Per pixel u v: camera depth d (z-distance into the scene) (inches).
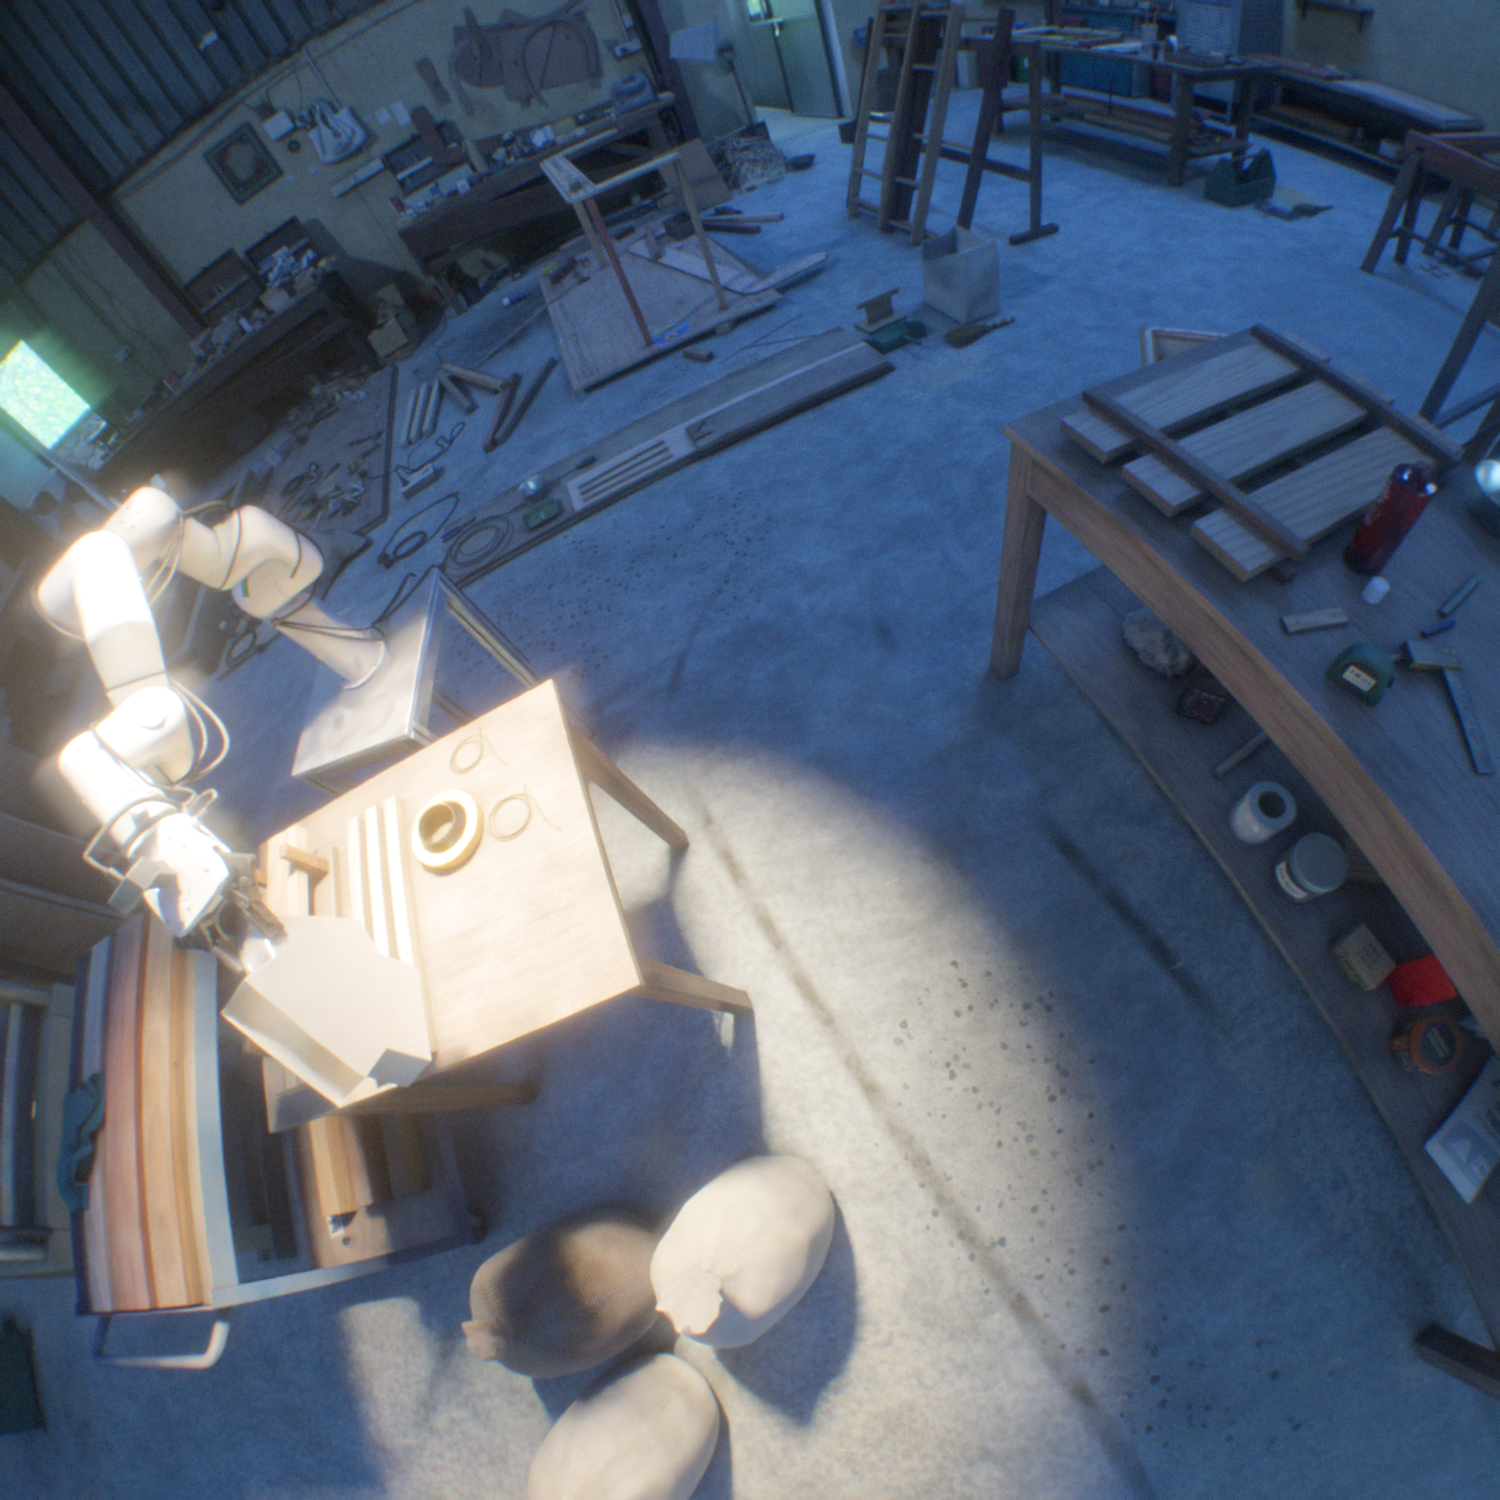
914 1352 38.69
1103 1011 47.37
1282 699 27.51
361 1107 36.51
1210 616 30.24
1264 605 28.33
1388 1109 30.69
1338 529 28.95
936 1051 49.73
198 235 139.69
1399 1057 31.25
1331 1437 25.03
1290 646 26.94
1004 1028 49.07
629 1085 54.99
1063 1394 34.07
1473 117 73.35
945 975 52.47
